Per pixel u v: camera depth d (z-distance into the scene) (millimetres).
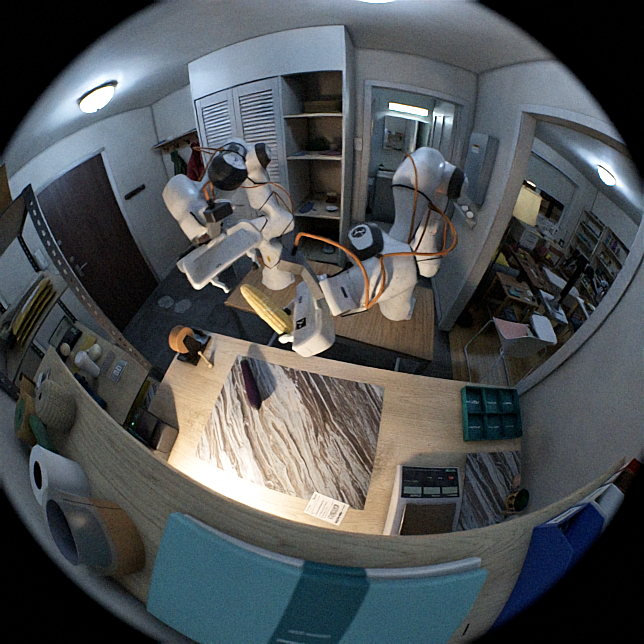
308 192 2035
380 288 365
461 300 1633
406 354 885
